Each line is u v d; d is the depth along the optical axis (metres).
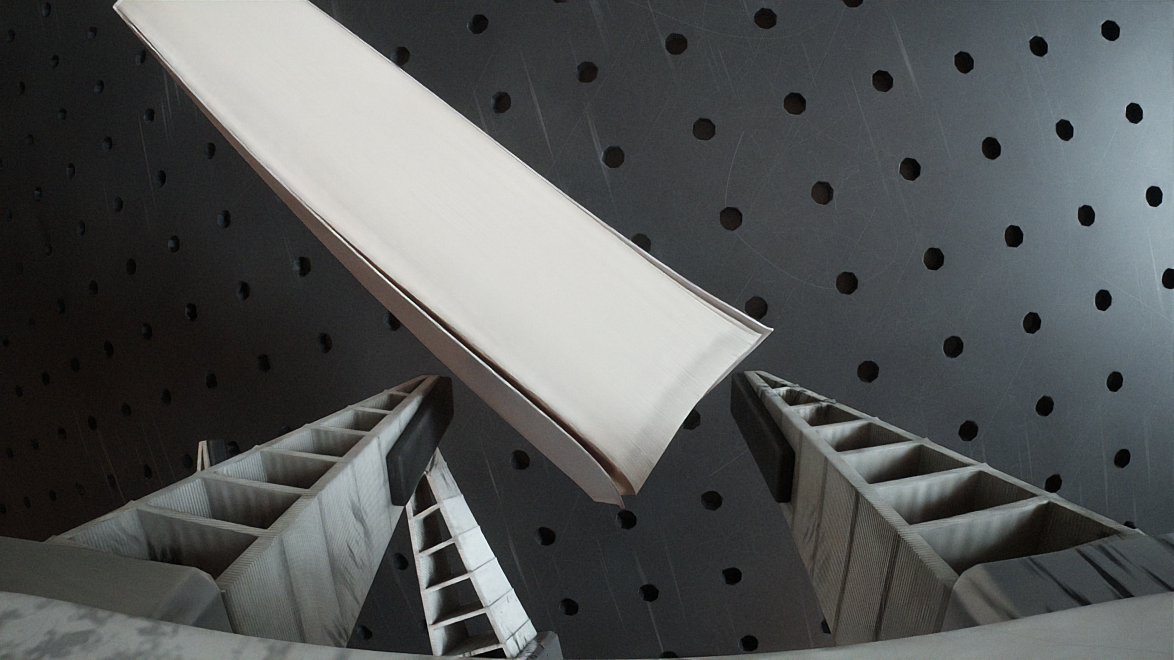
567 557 0.411
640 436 0.085
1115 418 0.337
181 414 0.453
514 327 0.088
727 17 0.350
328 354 0.421
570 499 0.405
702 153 0.363
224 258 0.427
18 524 0.522
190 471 0.459
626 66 0.364
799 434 0.079
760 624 0.395
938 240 0.346
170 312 0.443
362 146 0.094
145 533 0.055
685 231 0.371
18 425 0.501
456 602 0.185
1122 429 0.337
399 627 0.442
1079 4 0.308
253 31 0.100
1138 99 0.309
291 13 0.101
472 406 0.408
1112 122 0.314
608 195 0.376
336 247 0.126
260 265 0.422
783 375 0.372
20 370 0.490
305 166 0.094
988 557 0.053
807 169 0.354
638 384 0.087
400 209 0.092
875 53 0.338
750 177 0.361
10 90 0.453
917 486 0.061
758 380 0.105
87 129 0.440
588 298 0.089
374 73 0.097
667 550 0.399
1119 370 0.333
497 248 0.091
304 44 0.099
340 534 0.066
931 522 0.051
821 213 0.356
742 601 0.395
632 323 0.088
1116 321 0.330
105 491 0.484
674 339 0.088
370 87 0.097
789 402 0.100
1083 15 0.308
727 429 0.382
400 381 0.414
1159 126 0.308
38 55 0.442
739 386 0.106
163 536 0.055
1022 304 0.341
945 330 0.352
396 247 0.091
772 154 0.357
